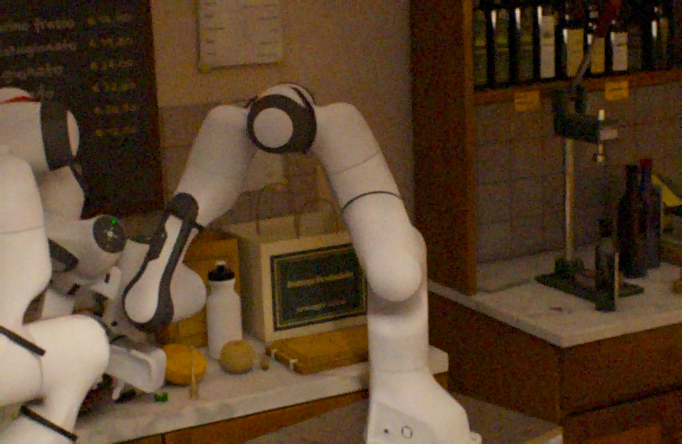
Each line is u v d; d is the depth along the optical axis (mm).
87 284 2534
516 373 3294
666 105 3916
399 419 2554
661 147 3934
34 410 2085
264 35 3311
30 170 2032
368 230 2485
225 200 2533
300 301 3133
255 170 3362
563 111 3392
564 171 3453
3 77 3030
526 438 2602
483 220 3696
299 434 2663
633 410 3245
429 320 3625
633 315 3214
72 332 2066
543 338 3157
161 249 2509
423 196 3542
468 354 3475
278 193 3405
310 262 3127
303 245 3112
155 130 3214
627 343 3200
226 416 2776
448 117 3385
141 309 2513
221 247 3079
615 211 3824
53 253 2434
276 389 2820
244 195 3363
